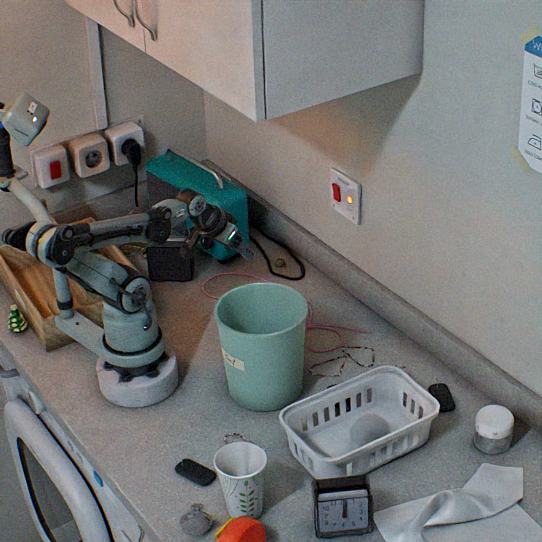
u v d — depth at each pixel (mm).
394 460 1792
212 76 1680
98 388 1919
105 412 1866
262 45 1569
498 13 1607
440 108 1794
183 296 2164
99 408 1874
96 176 2345
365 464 1745
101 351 1874
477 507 1674
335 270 2199
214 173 2194
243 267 2256
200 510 1681
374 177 2014
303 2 1573
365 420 1775
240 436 1828
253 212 2392
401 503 1710
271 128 2248
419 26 1744
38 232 1630
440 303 1987
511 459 1800
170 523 1655
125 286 1785
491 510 1686
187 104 2418
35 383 1924
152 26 1790
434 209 1903
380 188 2011
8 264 2194
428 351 2035
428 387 1951
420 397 1831
